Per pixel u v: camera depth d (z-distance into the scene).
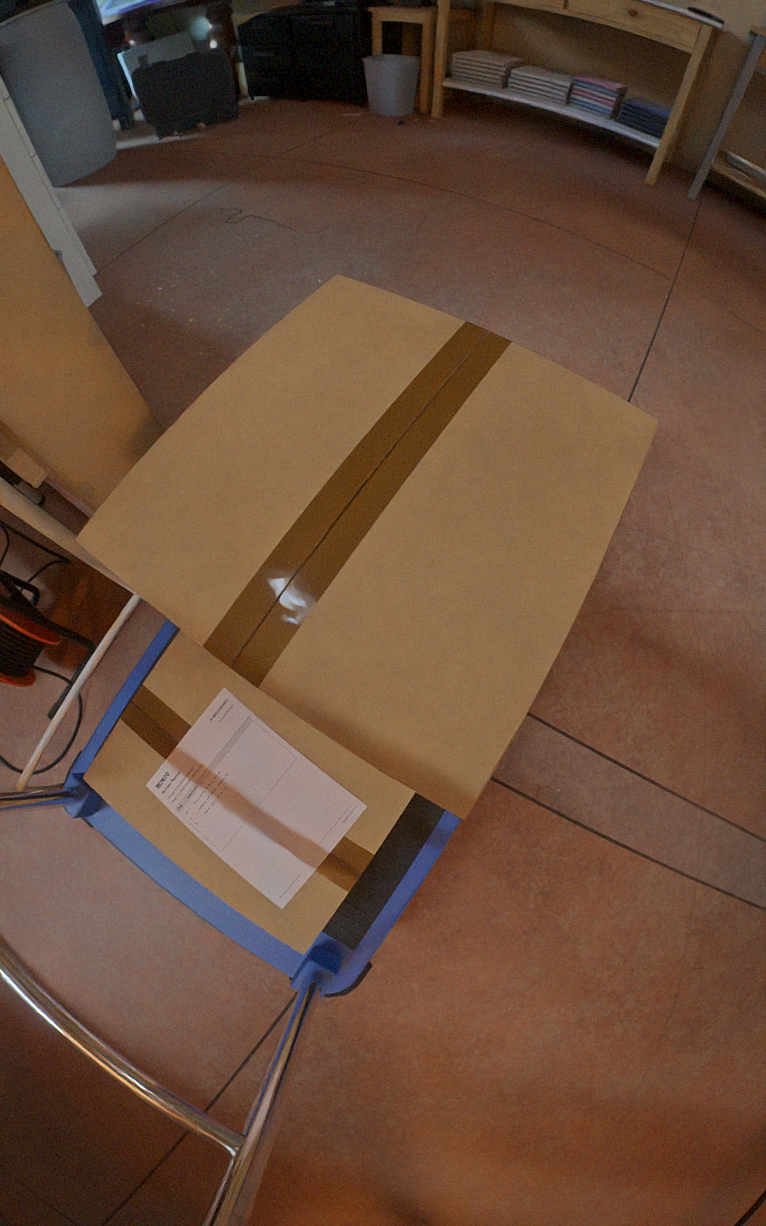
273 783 0.441
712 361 1.018
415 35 1.529
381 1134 0.446
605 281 1.111
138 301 1.058
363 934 0.463
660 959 0.562
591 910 0.602
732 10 0.754
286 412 0.363
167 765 0.442
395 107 1.552
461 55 1.315
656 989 0.542
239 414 0.362
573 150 1.522
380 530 0.327
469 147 1.455
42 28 0.734
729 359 1.028
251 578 0.314
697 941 0.569
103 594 0.767
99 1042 0.174
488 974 0.567
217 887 0.401
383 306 0.411
